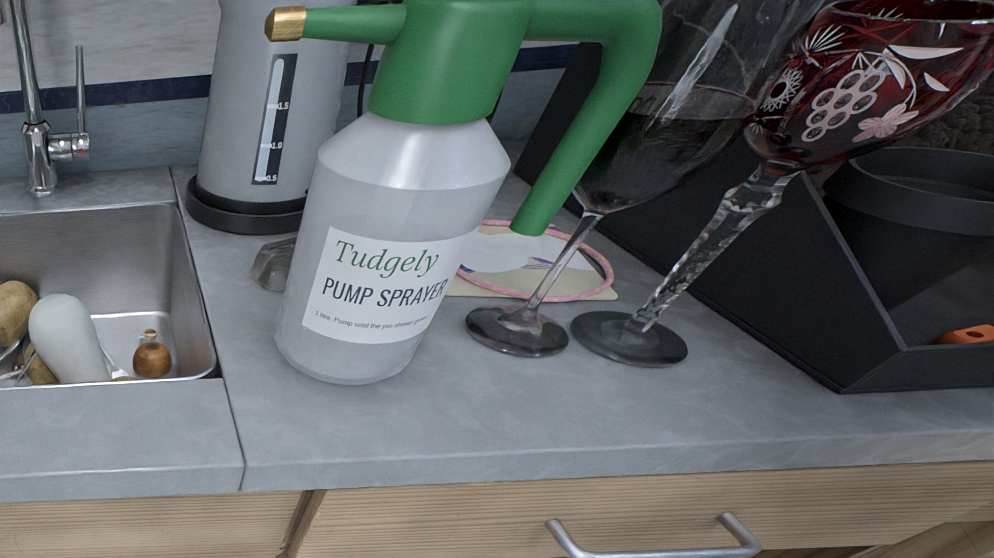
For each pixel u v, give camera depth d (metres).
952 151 0.365
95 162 0.730
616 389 0.374
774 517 0.412
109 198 0.668
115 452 0.366
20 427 0.390
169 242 0.679
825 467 0.362
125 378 0.528
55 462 0.364
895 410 0.343
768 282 0.390
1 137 0.704
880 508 0.403
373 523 0.415
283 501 0.427
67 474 0.358
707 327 0.414
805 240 0.368
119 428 0.382
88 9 0.600
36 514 0.440
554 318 0.435
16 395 0.416
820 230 0.360
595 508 0.400
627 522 0.417
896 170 0.383
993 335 0.354
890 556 0.564
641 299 0.444
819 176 0.447
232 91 0.503
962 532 0.514
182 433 0.374
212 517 0.446
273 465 0.351
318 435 0.364
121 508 0.434
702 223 0.432
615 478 0.370
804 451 0.342
